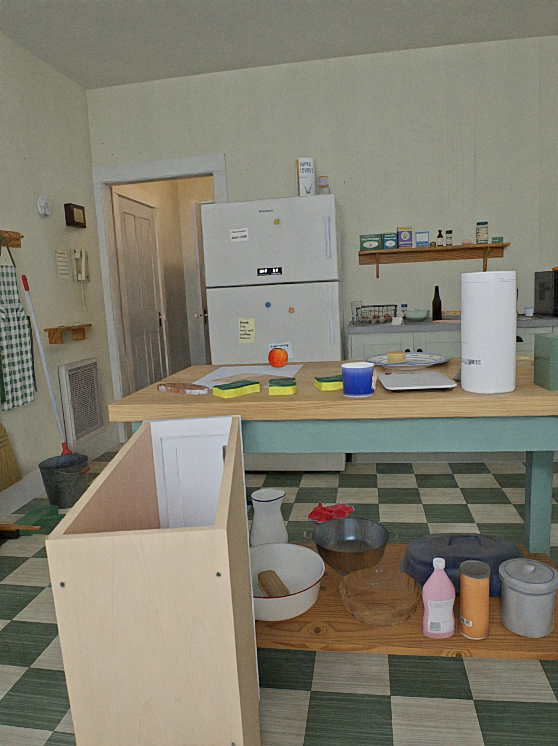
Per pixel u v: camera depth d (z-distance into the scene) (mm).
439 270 3717
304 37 3280
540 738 1297
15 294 2981
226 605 661
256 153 3787
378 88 3590
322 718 1413
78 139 3792
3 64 2972
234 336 3218
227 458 922
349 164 3699
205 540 646
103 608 653
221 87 3752
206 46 3329
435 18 3102
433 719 1385
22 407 3098
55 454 3417
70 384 3521
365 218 3740
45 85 3387
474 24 3192
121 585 650
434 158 3605
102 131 3937
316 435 1311
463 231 3651
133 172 3927
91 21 2922
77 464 3168
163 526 1260
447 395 1223
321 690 1517
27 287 3125
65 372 3476
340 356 3144
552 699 1421
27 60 3197
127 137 3914
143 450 1133
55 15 2827
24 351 3063
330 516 2627
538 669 1539
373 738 1337
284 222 3064
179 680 673
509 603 1381
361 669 1594
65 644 658
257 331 3191
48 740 1374
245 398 1317
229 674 676
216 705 682
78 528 710
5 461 2823
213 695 679
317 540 1808
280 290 3130
